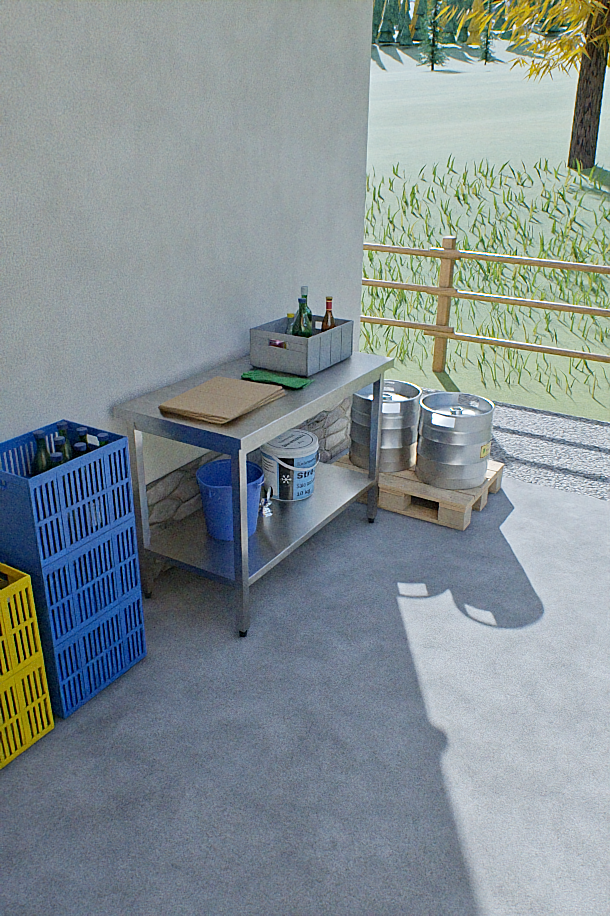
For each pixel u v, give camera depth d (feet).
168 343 9.915
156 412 8.974
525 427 16.575
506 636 9.589
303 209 12.008
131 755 7.641
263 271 11.429
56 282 8.116
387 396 13.113
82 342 8.625
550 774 7.493
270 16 10.233
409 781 7.392
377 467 11.957
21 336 7.877
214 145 9.836
